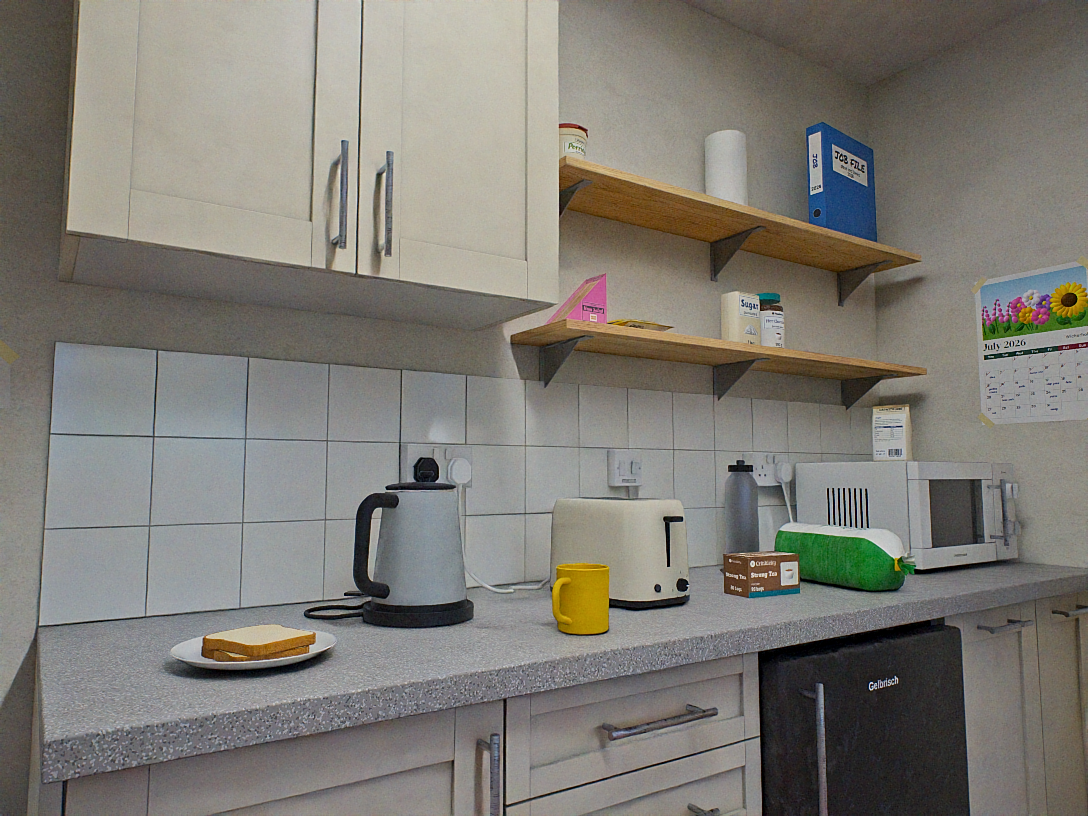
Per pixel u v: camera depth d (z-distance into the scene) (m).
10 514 1.192
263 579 1.383
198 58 1.107
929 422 2.345
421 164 1.294
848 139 2.198
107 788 0.742
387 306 1.435
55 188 1.259
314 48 1.205
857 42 2.321
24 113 1.243
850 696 1.314
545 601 1.437
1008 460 2.150
